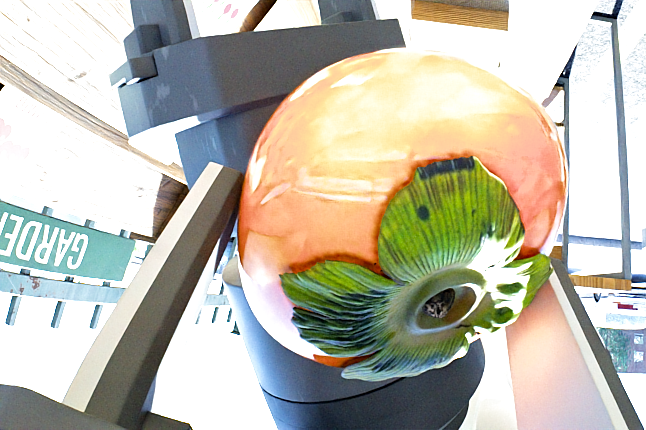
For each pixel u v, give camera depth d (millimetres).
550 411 81
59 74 321
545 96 668
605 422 67
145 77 122
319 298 70
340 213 69
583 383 76
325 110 76
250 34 139
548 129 88
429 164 70
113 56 368
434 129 74
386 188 70
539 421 82
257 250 75
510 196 75
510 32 531
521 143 80
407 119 74
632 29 1770
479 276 82
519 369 96
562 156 90
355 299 70
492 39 499
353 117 74
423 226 69
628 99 2311
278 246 72
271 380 133
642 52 1904
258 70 137
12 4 270
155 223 557
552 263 107
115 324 52
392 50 92
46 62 307
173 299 60
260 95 136
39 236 407
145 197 525
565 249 1790
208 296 1310
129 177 490
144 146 433
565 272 105
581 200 4397
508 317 89
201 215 79
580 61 2045
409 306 79
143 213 529
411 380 130
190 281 66
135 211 514
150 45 132
